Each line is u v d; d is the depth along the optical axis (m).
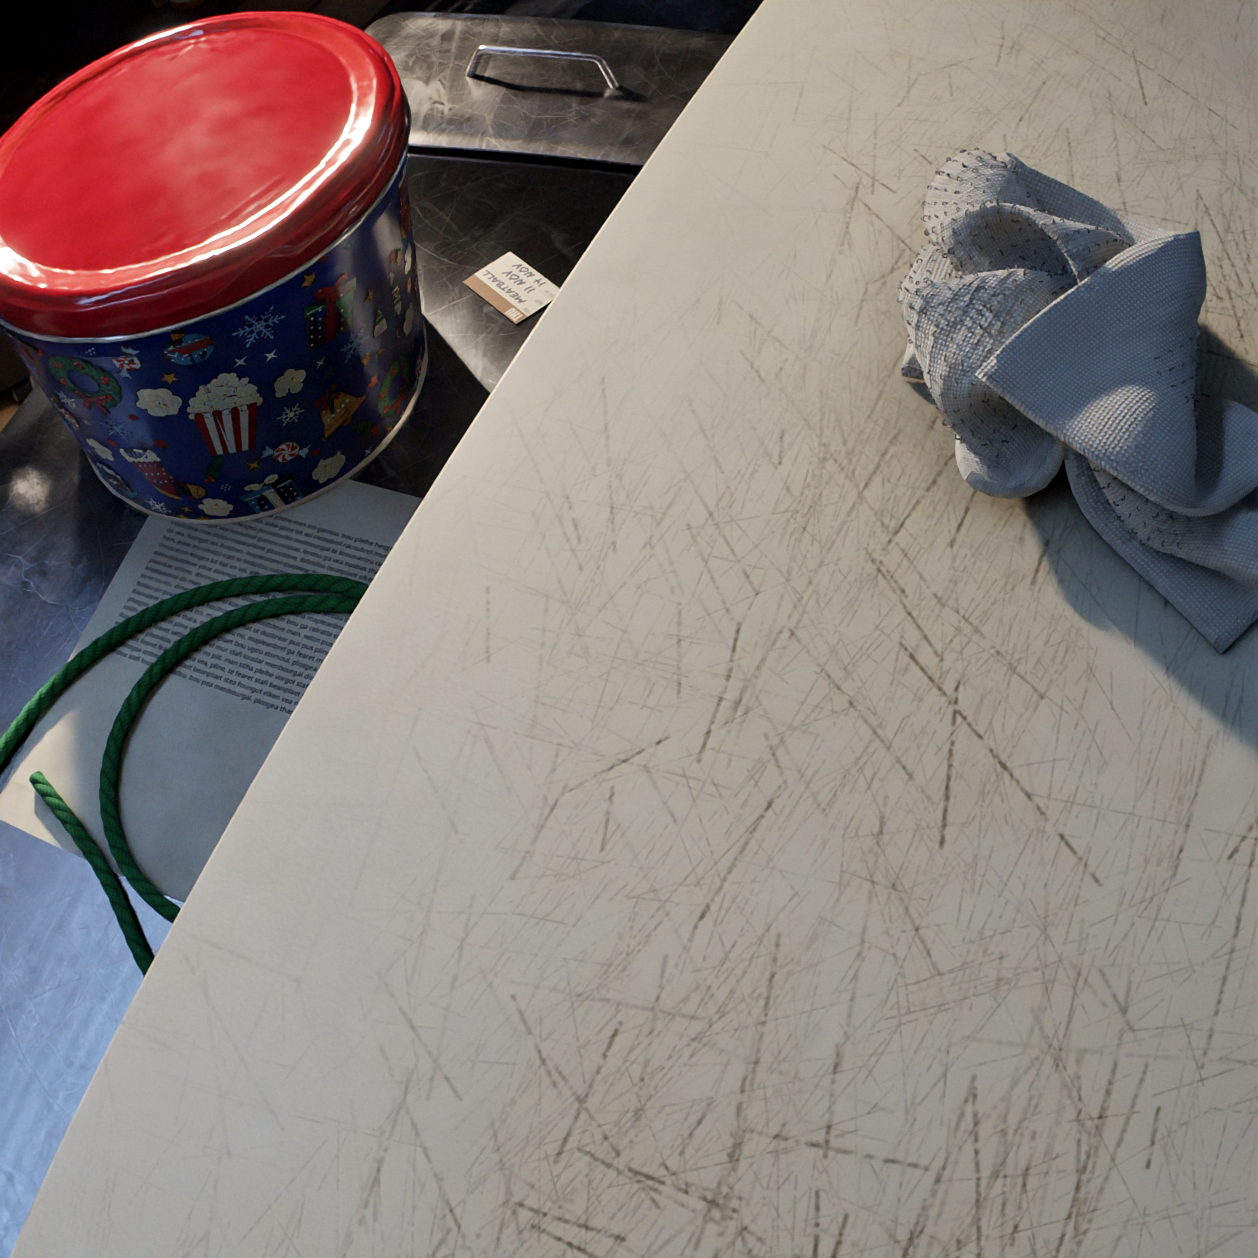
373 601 0.438
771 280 0.495
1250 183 0.499
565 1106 0.337
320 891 0.382
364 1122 0.341
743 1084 0.333
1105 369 0.374
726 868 0.368
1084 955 0.337
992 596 0.404
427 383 0.726
